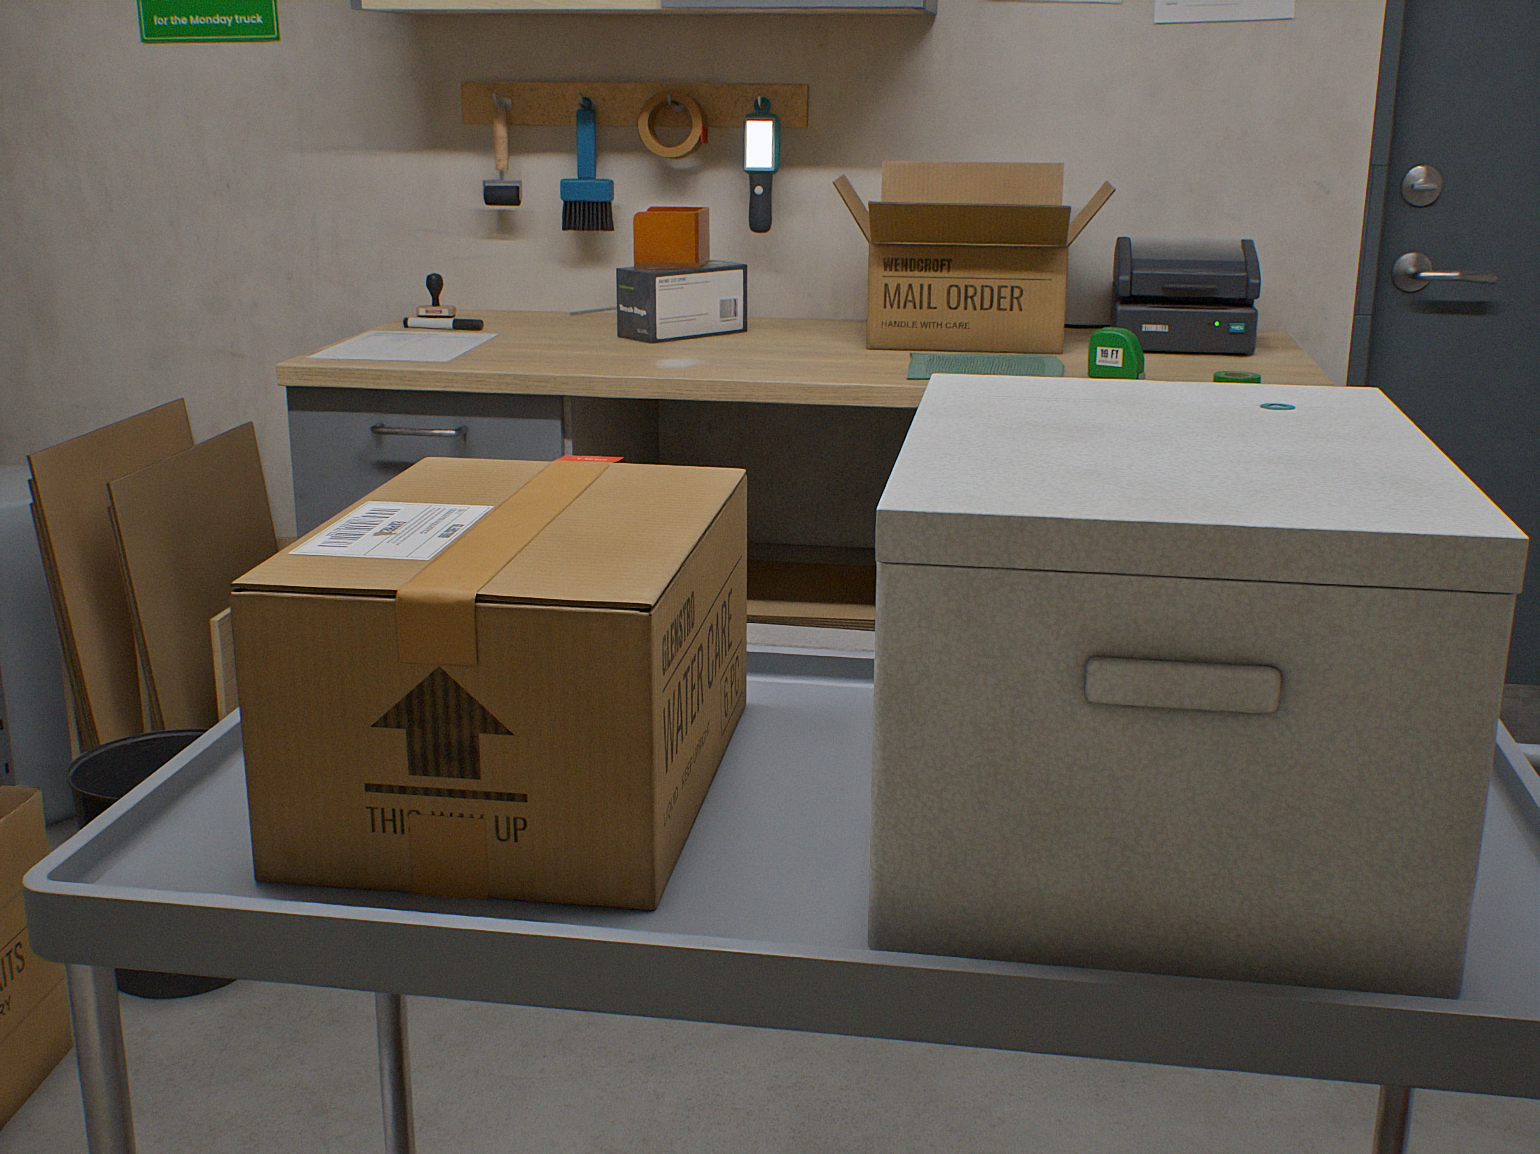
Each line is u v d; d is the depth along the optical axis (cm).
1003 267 257.5
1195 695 89.9
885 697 94.2
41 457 272.1
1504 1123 223.3
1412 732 89.8
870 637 256.8
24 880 102.7
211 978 252.9
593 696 100.9
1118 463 101.8
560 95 290.7
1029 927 96.6
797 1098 227.9
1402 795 90.9
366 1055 237.3
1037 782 94.1
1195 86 275.8
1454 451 292.4
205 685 292.9
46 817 307.8
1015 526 90.2
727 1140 218.9
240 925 99.8
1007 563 90.8
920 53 281.2
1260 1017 91.0
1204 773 92.3
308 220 306.2
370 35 295.0
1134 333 260.3
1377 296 287.3
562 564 106.6
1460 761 89.9
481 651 101.1
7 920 220.2
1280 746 91.2
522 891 105.4
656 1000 96.7
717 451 304.7
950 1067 235.2
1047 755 93.5
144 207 310.6
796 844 113.7
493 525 115.3
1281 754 91.3
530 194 298.4
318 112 300.3
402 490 125.1
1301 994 90.7
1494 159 278.3
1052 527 89.9
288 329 312.8
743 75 286.8
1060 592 90.8
